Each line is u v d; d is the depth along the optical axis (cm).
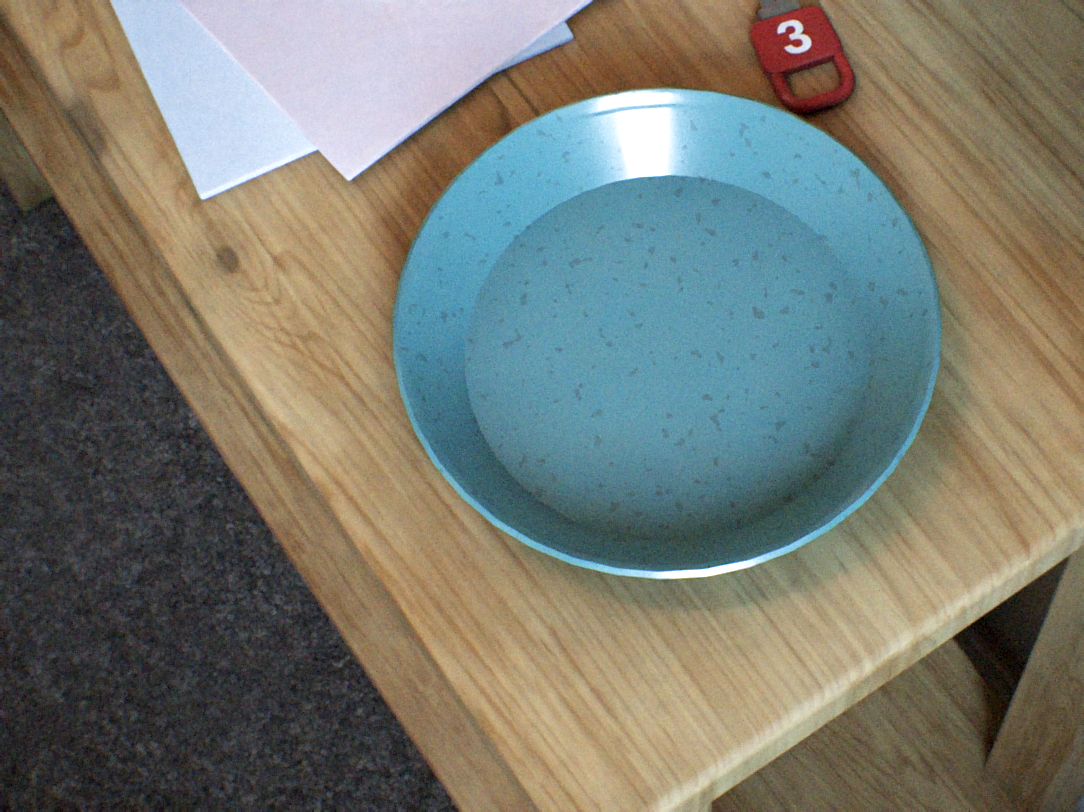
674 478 60.5
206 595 144.2
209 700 141.2
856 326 62.4
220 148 65.0
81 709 140.9
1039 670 101.4
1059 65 66.4
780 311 62.6
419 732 117.9
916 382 59.9
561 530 59.0
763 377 61.7
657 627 59.1
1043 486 60.8
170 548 145.5
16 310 152.9
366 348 62.5
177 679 141.8
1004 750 112.5
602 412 61.3
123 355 151.4
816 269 63.1
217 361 127.0
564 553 57.6
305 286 63.4
